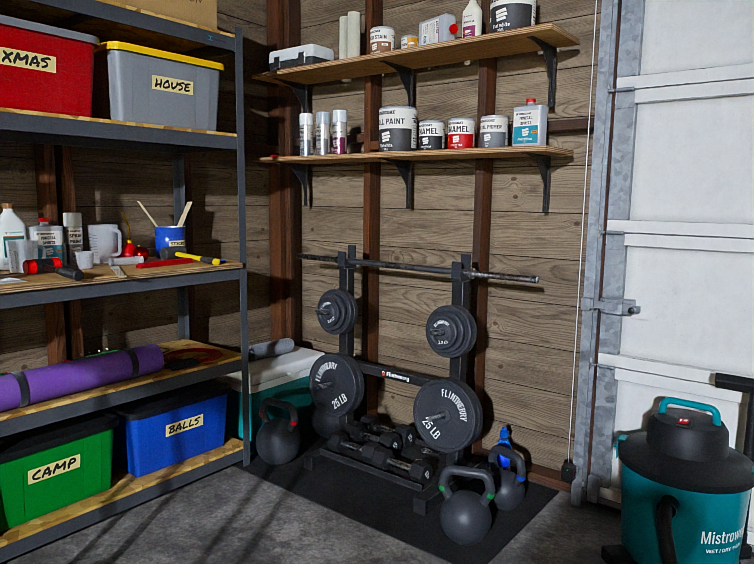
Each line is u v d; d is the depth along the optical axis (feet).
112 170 8.417
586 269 7.147
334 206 10.339
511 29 6.972
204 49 8.176
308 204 10.716
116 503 7.009
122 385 6.961
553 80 7.455
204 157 9.589
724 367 6.568
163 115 7.235
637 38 6.672
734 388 6.051
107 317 8.569
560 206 7.877
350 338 8.791
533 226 8.137
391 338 9.862
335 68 8.732
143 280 7.003
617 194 6.976
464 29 7.540
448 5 8.583
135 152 8.660
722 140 6.355
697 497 5.431
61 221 7.795
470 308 8.545
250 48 10.096
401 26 9.111
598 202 6.979
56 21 7.053
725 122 6.321
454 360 7.622
